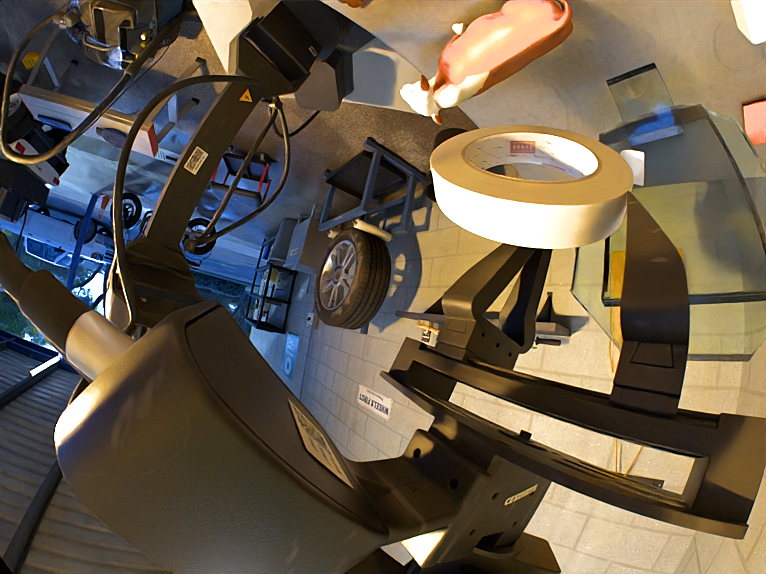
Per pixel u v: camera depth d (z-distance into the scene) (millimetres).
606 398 54
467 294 108
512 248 116
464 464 54
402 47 180
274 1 193
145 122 827
